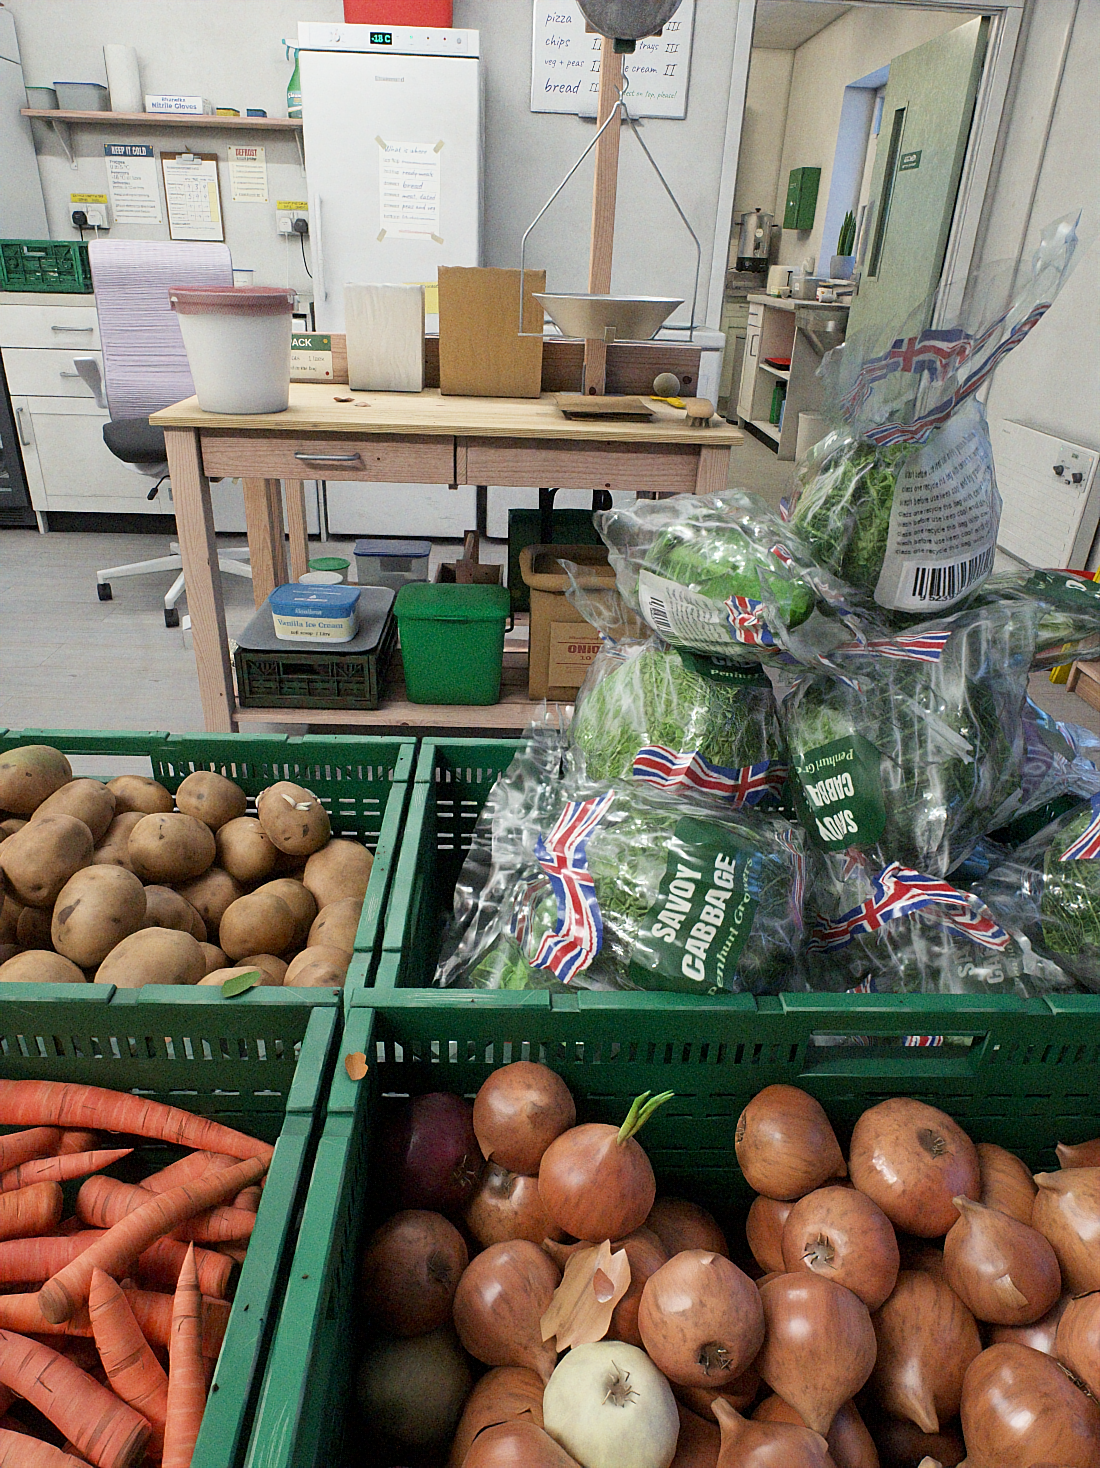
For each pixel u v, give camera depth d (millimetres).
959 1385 423
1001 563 3742
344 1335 412
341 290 3392
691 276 3990
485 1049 510
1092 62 3200
